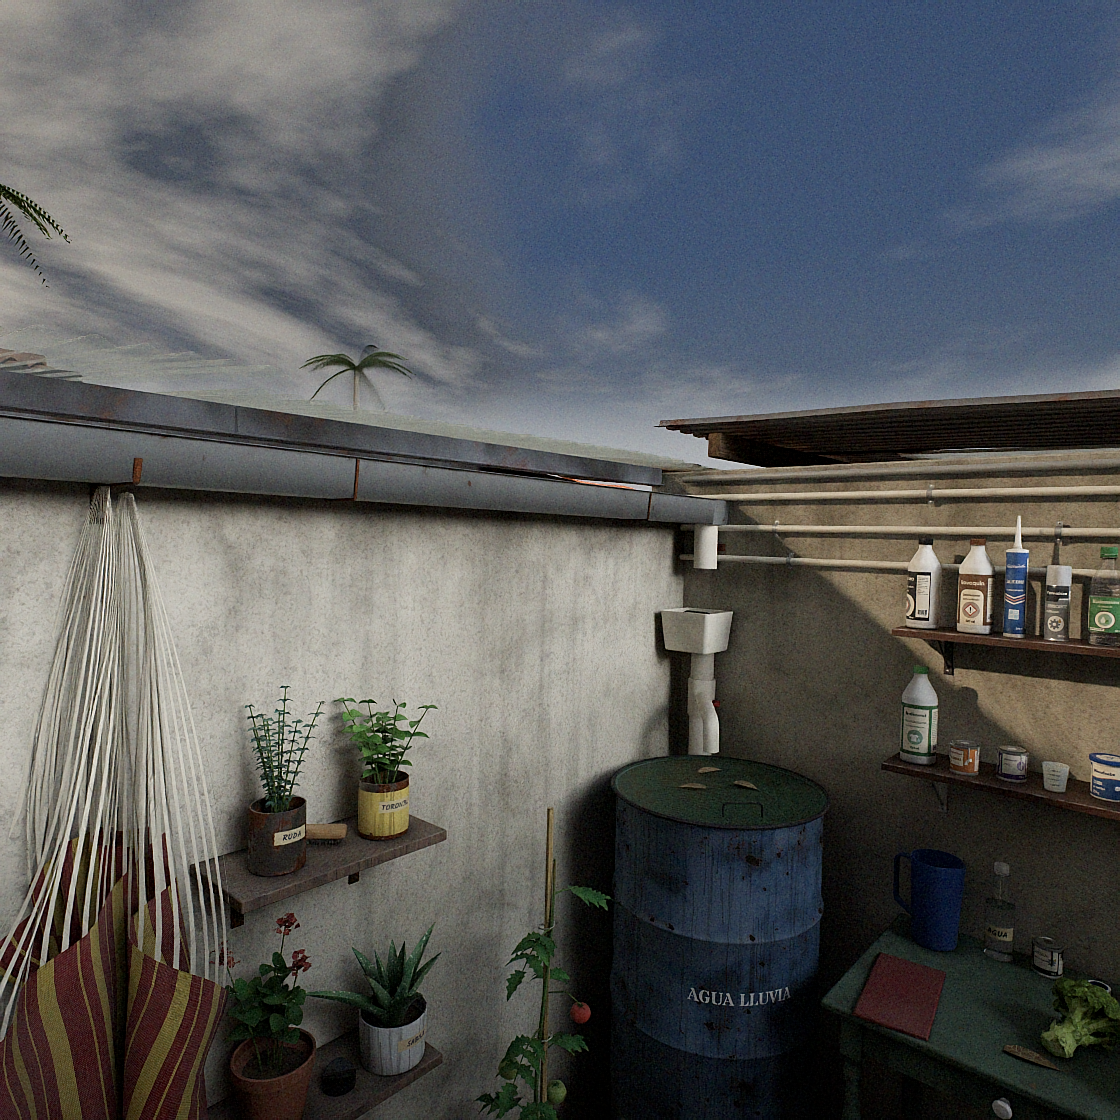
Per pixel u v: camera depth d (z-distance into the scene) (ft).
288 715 5.010
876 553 7.152
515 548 6.546
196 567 4.529
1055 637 5.865
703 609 8.360
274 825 4.400
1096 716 6.017
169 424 4.664
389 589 5.578
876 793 7.167
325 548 5.171
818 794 6.816
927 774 6.212
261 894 4.197
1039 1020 5.427
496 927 6.539
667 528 8.300
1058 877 6.195
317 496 4.701
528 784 6.776
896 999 5.614
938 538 6.788
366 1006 5.030
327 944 5.294
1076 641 5.876
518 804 6.689
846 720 7.353
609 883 7.738
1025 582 6.037
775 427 8.495
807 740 7.618
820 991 7.545
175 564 4.439
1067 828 6.152
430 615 5.873
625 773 7.302
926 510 6.854
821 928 7.534
